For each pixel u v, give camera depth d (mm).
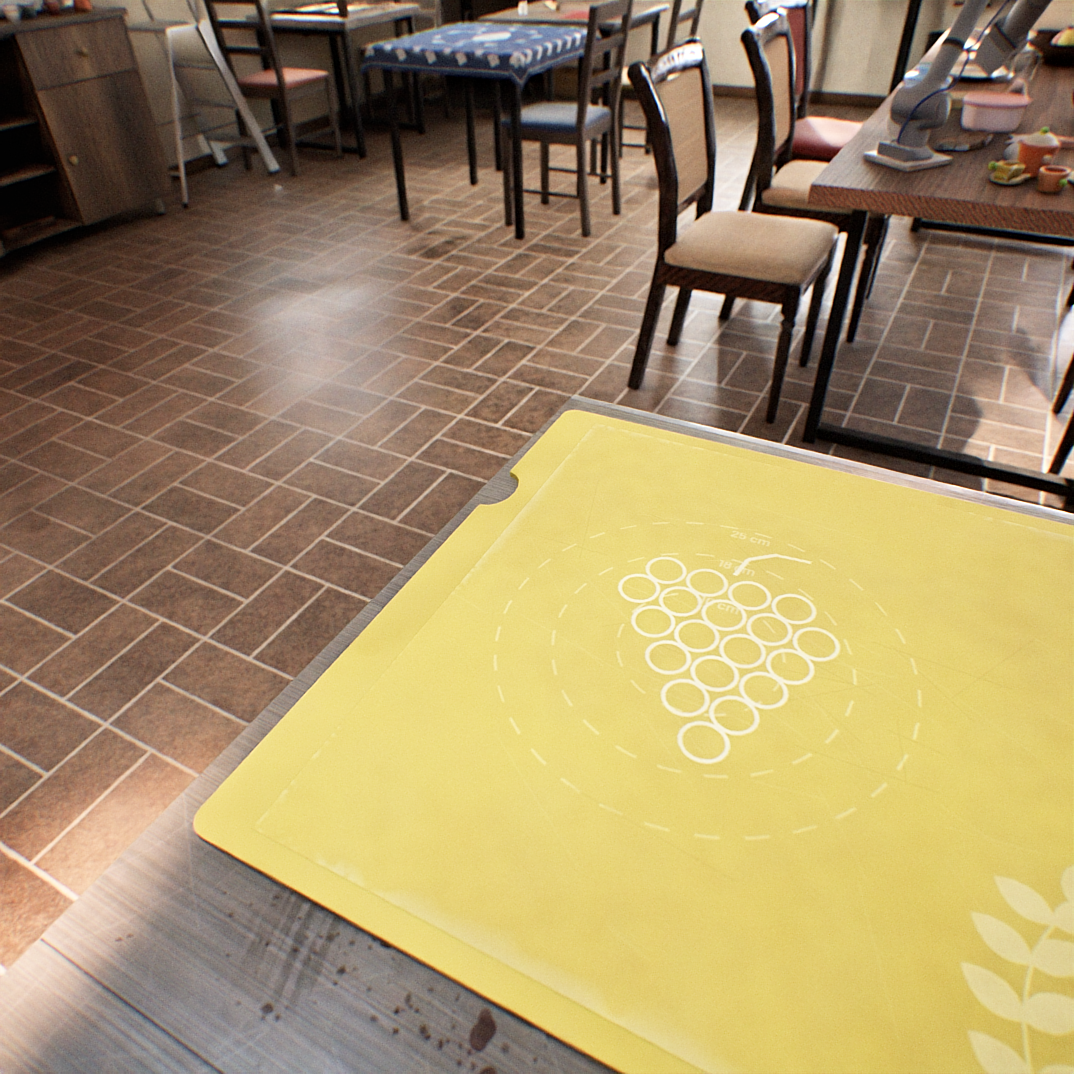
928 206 1673
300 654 1753
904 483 625
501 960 353
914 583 530
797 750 432
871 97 5513
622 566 552
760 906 368
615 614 516
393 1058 330
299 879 385
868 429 2385
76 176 3657
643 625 508
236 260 3630
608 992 342
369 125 5485
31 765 1549
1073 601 513
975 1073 315
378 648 500
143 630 1824
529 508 606
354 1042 334
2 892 1353
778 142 2692
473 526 591
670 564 552
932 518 582
